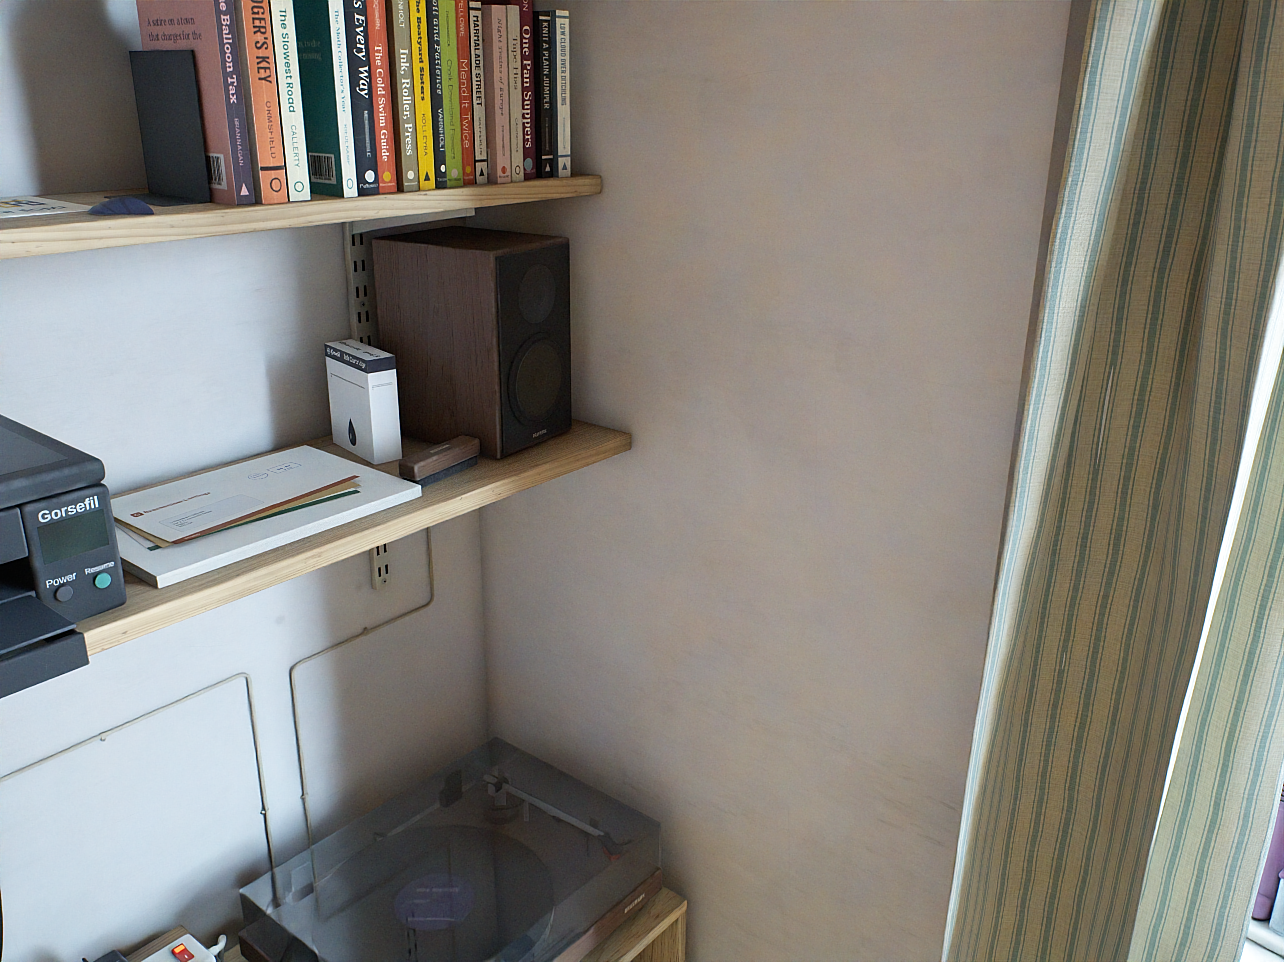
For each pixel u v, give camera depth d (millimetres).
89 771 1232
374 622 1515
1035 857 1216
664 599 1427
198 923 1397
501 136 1178
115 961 1193
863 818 1309
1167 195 966
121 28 1081
